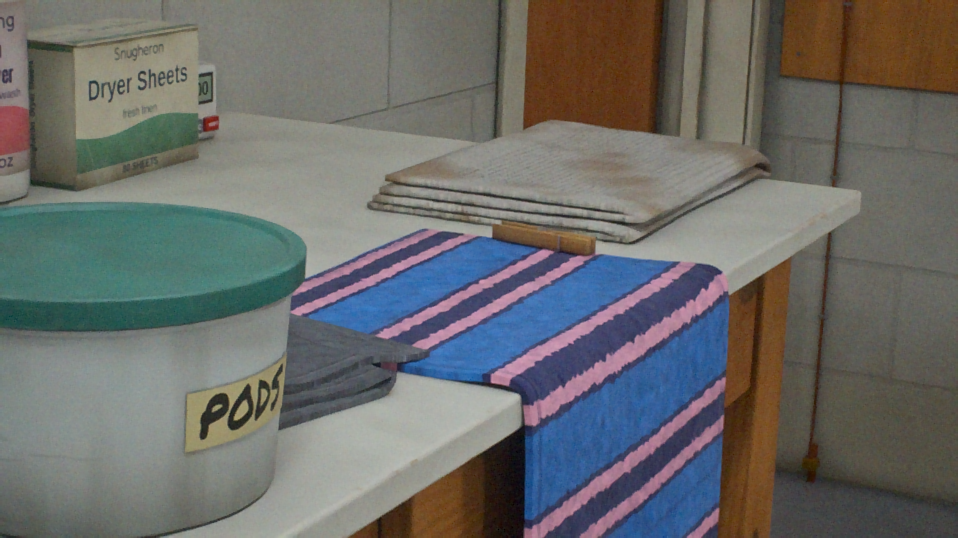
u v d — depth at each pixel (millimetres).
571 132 1486
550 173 1327
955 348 3066
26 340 655
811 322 3176
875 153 3062
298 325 933
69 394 661
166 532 691
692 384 1077
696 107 3108
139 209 801
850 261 3120
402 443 803
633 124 3135
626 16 3100
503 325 981
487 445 851
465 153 1377
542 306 1020
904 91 3018
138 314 652
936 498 3135
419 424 829
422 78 2041
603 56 3135
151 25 1397
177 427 679
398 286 1054
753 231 1251
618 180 1309
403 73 2000
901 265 3080
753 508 1406
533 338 951
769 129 3140
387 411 845
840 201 1364
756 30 3047
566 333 959
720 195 1369
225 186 1336
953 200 3016
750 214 1306
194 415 682
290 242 743
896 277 3088
